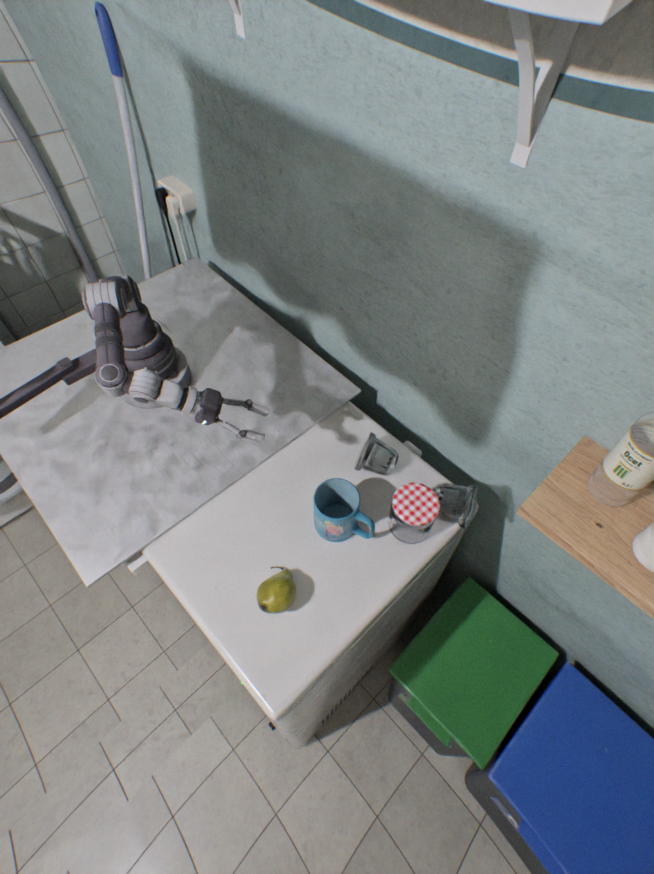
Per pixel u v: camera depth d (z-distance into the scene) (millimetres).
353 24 741
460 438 1108
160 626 1680
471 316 881
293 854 1356
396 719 1530
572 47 572
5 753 1489
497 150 680
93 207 1973
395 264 948
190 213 1453
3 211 1784
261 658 835
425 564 947
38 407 1130
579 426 844
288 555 941
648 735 1158
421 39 678
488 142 683
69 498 996
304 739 1343
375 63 744
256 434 830
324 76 824
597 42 558
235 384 1179
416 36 681
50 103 1715
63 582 1764
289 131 956
